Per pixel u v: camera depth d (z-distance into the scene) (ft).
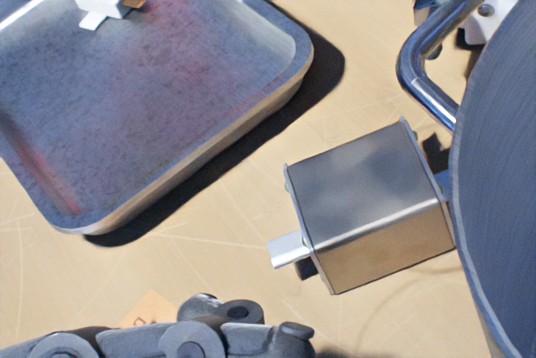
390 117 1.362
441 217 1.140
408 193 1.141
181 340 0.821
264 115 1.410
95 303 1.323
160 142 1.465
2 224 1.486
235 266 1.284
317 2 1.574
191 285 1.288
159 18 1.665
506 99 0.862
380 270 1.184
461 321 1.123
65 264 1.388
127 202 1.324
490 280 0.853
